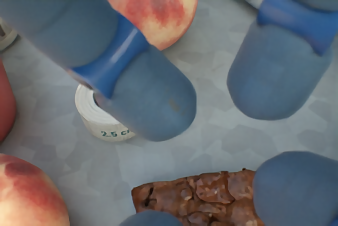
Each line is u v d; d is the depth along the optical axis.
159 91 0.076
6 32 0.288
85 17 0.061
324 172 0.064
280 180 0.069
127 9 0.230
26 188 0.156
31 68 0.285
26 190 0.155
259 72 0.075
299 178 0.066
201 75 0.276
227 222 0.180
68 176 0.232
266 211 0.071
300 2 0.065
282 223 0.067
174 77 0.080
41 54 0.294
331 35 0.064
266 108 0.078
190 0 0.243
